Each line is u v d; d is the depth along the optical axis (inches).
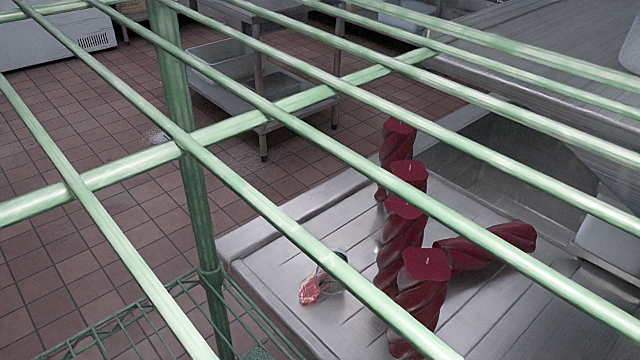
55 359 65.06
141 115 123.92
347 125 121.67
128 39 165.13
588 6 18.21
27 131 115.92
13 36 139.58
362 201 41.30
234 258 34.79
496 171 59.88
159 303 2.86
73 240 84.55
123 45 166.50
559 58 6.52
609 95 11.51
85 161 105.54
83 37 153.35
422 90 140.32
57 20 145.68
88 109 126.10
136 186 98.23
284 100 5.45
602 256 33.68
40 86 137.33
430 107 131.14
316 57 160.68
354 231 38.05
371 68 6.31
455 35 7.61
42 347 66.56
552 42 14.66
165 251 82.73
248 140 114.48
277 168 104.77
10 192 95.71
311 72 5.94
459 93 5.60
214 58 127.80
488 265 35.22
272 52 6.44
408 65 6.11
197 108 127.84
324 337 29.75
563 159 52.35
